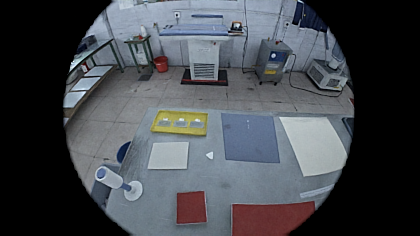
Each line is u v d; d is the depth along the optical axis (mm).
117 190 528
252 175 595
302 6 1500
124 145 1205
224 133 760
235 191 547
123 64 2837
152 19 2179
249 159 650
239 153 673
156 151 666
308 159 640
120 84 2401
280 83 2453
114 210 465
